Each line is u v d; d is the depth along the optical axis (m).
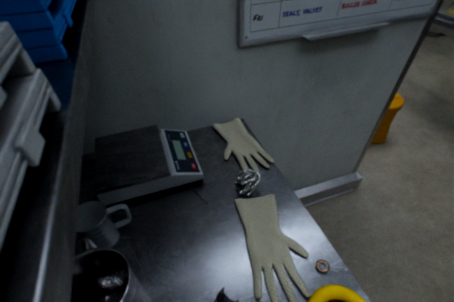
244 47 0.927
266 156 0.900
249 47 0.934
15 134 0.127
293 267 0.622
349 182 1.852
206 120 1.095
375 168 2.101
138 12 0.745
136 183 0.733
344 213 1.799
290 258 0.639
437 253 1.571
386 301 1.387
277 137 1.323
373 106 1.414
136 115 0.969
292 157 1.487
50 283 0.107
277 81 1.080
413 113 2.640
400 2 1.004
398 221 1.740
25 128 0.132
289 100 1.176
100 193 0.720
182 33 0.824
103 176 0.740
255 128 1.226
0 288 0.101
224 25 0.851
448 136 2.361
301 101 1.205
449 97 2.836
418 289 1.426
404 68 1.284
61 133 0.174
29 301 0.097
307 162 1.576
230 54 0.928
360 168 2.106
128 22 0.754
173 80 0.923
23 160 0.127
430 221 1.732
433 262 1.532
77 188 0.164
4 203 0.104
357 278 1.479
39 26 0.238
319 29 0.966
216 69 0.949
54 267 0.113
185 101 0.998
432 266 1.515
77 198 0.160
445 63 3.442
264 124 1.227
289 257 0.641
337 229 1.711
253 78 1.030
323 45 1.034
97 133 0.966
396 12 1.030
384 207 1.825
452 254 1.563
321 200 1.885
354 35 1.051
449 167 2.082
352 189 1.944
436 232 1.672
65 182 0.149
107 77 0.840
